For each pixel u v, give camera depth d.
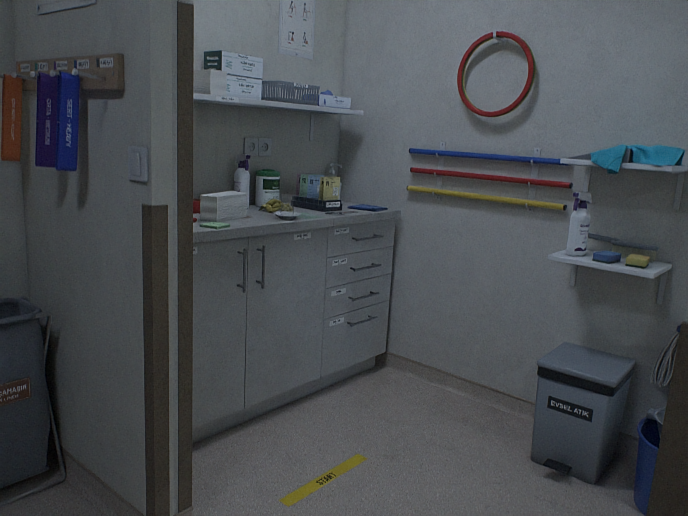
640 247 2.198
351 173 3.139
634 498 2.057
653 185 2.198
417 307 2.965
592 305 2.398
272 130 2.794
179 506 1.729
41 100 1.638
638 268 2.062
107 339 1.729
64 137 1.581
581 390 2.118
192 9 1.473
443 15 2.675
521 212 2.547
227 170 2.635
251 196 2.768
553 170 2.435
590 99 2.306
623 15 2.194
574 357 2.252
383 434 2.426
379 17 2.902
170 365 1.618
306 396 2.733
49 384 2.049
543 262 2.510
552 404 2.195
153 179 1.477
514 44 2.477
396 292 3.040
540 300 2.540
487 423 2.572
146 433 1.642
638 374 2.315
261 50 2.660
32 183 1.938
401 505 1.967
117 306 1.666
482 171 2.643
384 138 2.971
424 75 2.777
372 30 2.938
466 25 2.608
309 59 2.894
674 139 2.135
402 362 3.067
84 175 1.699
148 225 1.504
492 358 2.725
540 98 2.433
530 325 2.583
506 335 2.664
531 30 2.423
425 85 2.780
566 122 2.377
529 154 2.493
